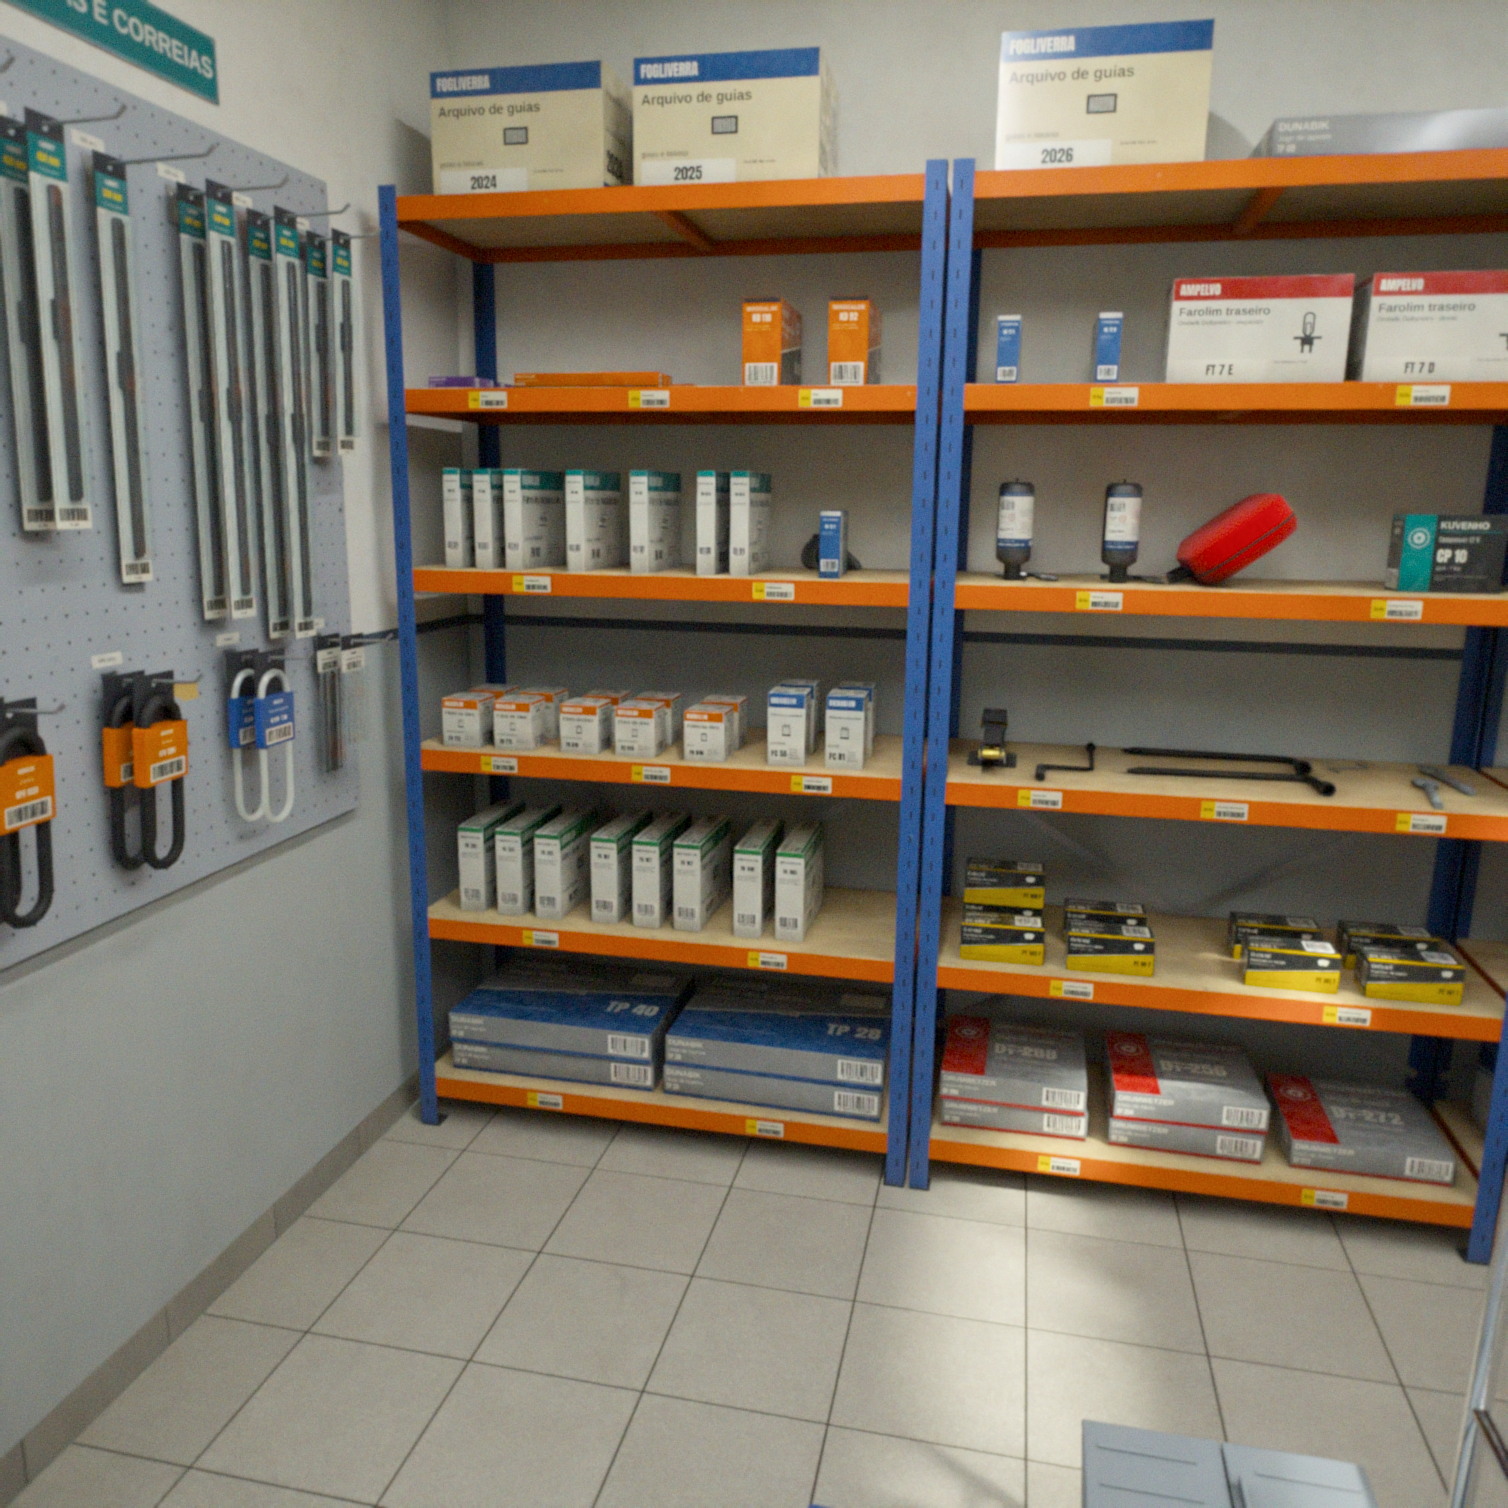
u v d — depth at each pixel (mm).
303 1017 2358
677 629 2854
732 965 2501
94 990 1808
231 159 1971
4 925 1610
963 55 2477
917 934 2575
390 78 2474
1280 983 2308
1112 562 2292
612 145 2375
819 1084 2559
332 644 2293
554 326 2775
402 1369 1976
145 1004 1918
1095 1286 2208
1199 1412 1905
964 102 2494
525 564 2511
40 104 1591
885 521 2698
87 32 1684
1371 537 2489
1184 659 2617
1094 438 2568
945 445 2200
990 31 2458
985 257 2544
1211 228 2430
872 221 2445
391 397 2415
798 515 2738
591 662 2918
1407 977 2250
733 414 2713
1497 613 2059
